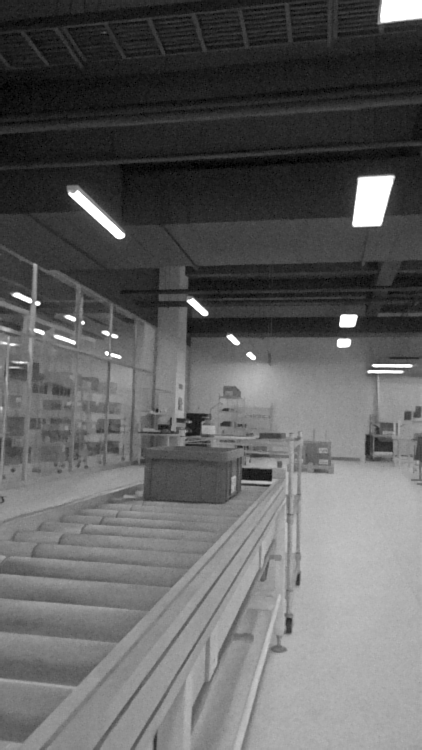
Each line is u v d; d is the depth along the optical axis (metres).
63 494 7.851
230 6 3.794
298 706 2.129
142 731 0.630
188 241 7.553
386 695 2.240
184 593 0.857
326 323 16.512
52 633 0.830
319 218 6.603
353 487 9.841
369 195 5.481
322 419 17.869
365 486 10.072
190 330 17.243
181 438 3.016
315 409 17.935
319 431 17.854
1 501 6.880
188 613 0.818
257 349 18.436
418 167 6.443
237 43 4.178
